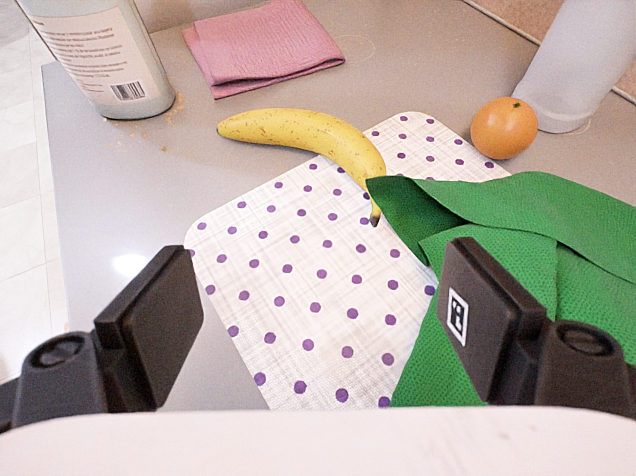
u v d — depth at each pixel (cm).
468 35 40.9
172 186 29.4
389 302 22.8
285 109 29.3
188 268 10.4
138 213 27.9
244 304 23.1
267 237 25.9
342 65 38.3
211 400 20.1
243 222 26.7
